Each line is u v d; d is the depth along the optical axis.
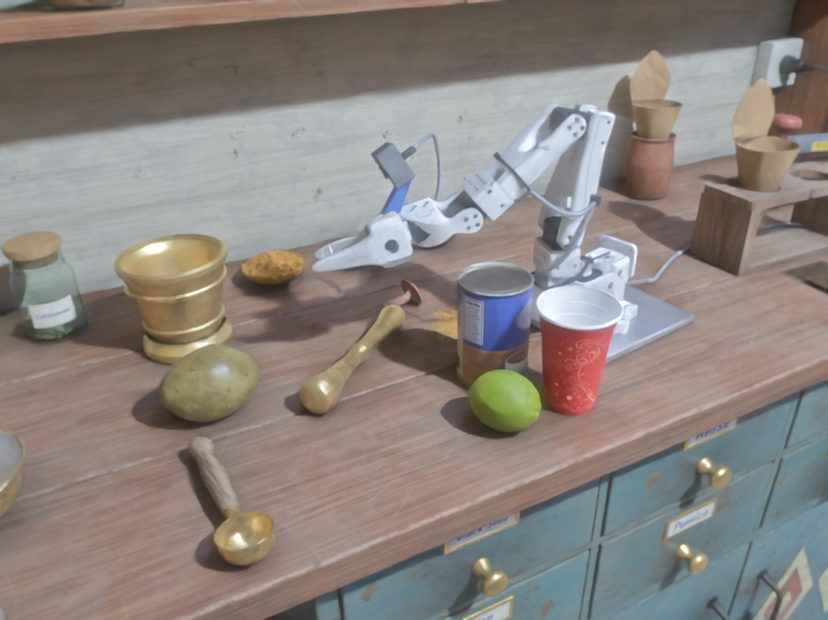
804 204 1.021
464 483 0.589
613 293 0.796
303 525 0.553
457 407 0.684
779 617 1.119
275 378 0.739
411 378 0.734
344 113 0.988
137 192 0.904
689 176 1.291
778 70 1.309
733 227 0.906
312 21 0.912
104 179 0.879
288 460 0.622
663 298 0.872
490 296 0.649
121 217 0.909
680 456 0.752
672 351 0.762
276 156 0.970
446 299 0.886
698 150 1.353
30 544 0.542
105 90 0.836
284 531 0.547
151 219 0.928
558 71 1.124
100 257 0.919
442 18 0.994
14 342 0.823
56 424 0.679
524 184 0.675
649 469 0.734
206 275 0.730
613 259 0.783
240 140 0.937
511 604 0.722
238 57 0.890
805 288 0.883
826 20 1.256
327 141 0.995
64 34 0.652
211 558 0.525
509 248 1.022
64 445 0.649
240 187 0.965
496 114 1.105
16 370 0.768
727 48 1.272
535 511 0.672
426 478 0.596
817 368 0.742
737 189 0.912
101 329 0.844
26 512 0.573
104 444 0.649
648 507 0.768
